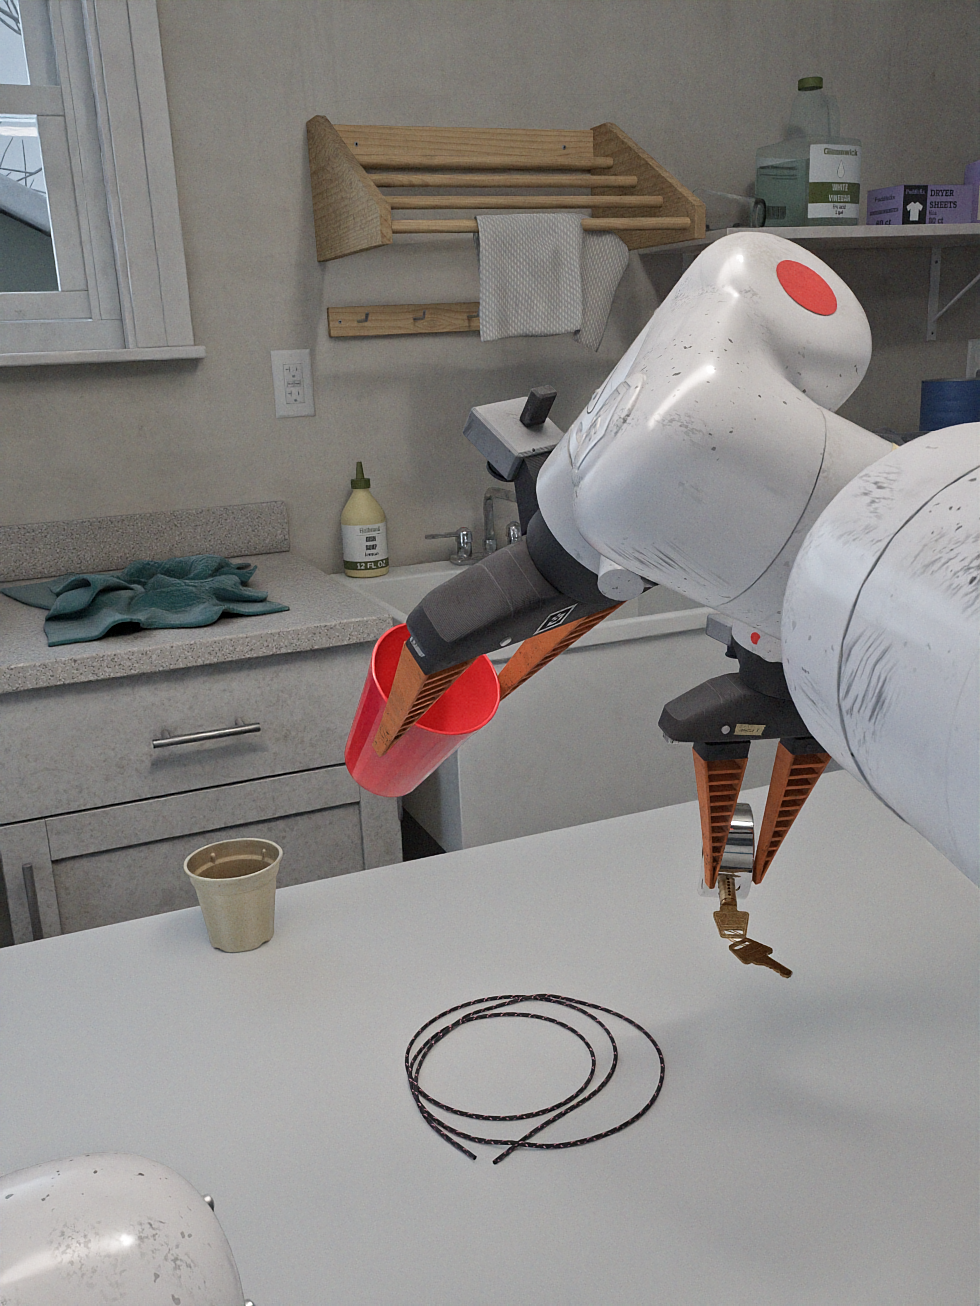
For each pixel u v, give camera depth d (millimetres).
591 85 2154
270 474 2091
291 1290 731
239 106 1936
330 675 1607
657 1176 812
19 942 1529
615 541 371
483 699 667
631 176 2042
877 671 212
